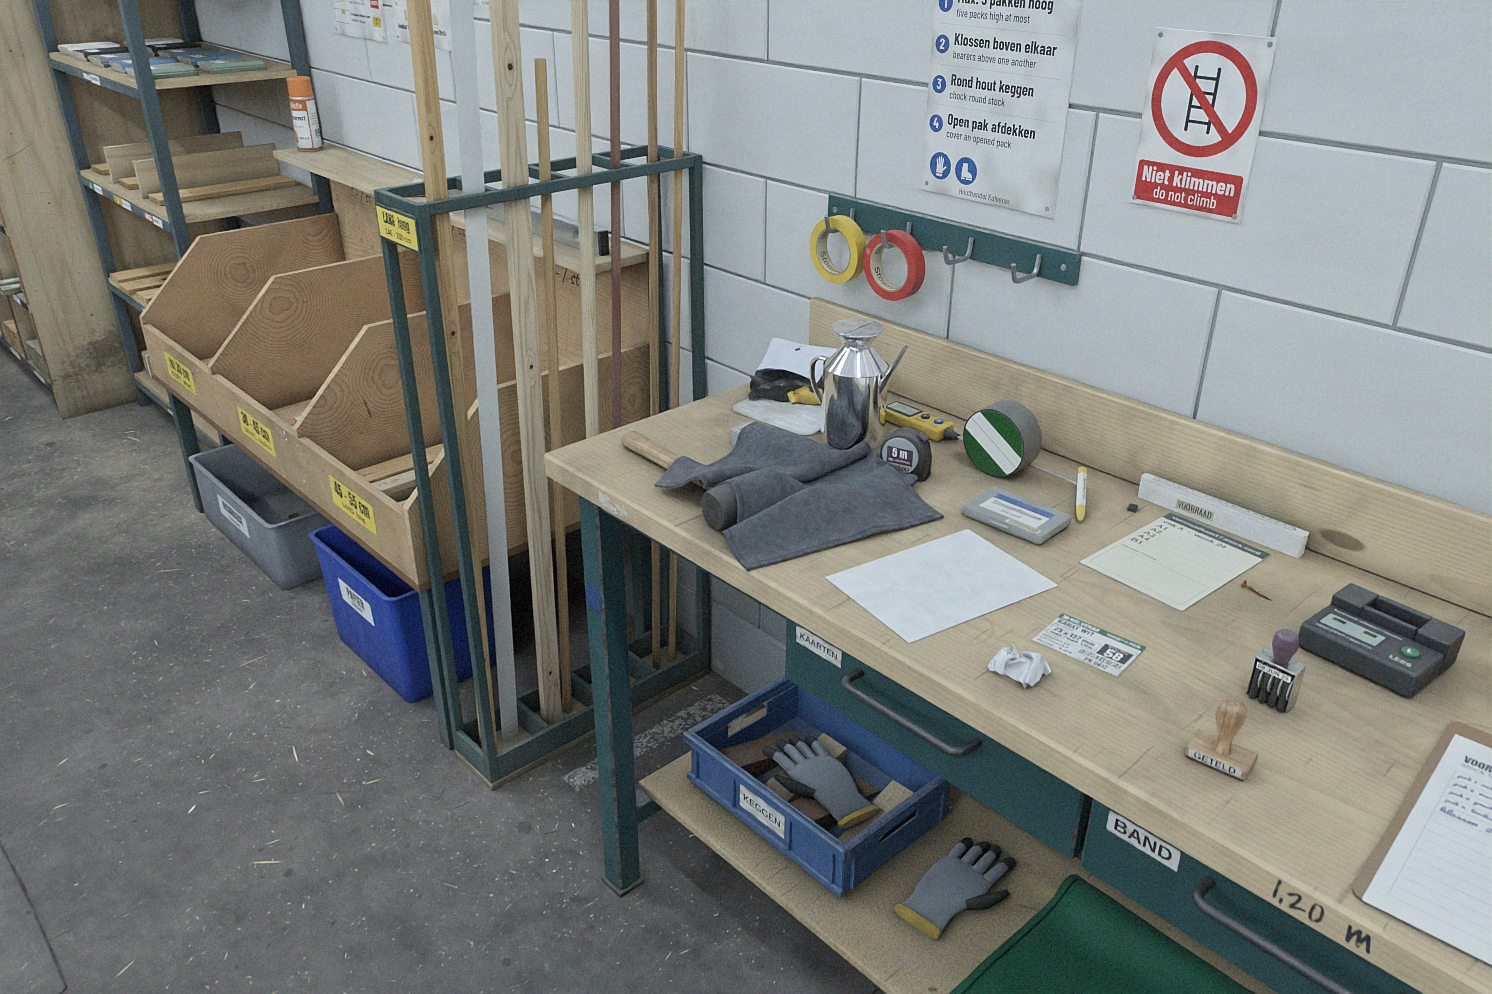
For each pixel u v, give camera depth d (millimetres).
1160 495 1625
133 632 2913
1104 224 1635
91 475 3685
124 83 3164
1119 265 1641
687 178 2272
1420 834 1061
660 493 1657
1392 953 965
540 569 2339
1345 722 1208
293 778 2439
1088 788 1158
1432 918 974
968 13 1687
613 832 2095
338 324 3054
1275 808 1094
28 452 3831
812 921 1857
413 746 2531
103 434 3959
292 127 3583
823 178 2004
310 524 3065
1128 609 1395
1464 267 1320
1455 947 952
